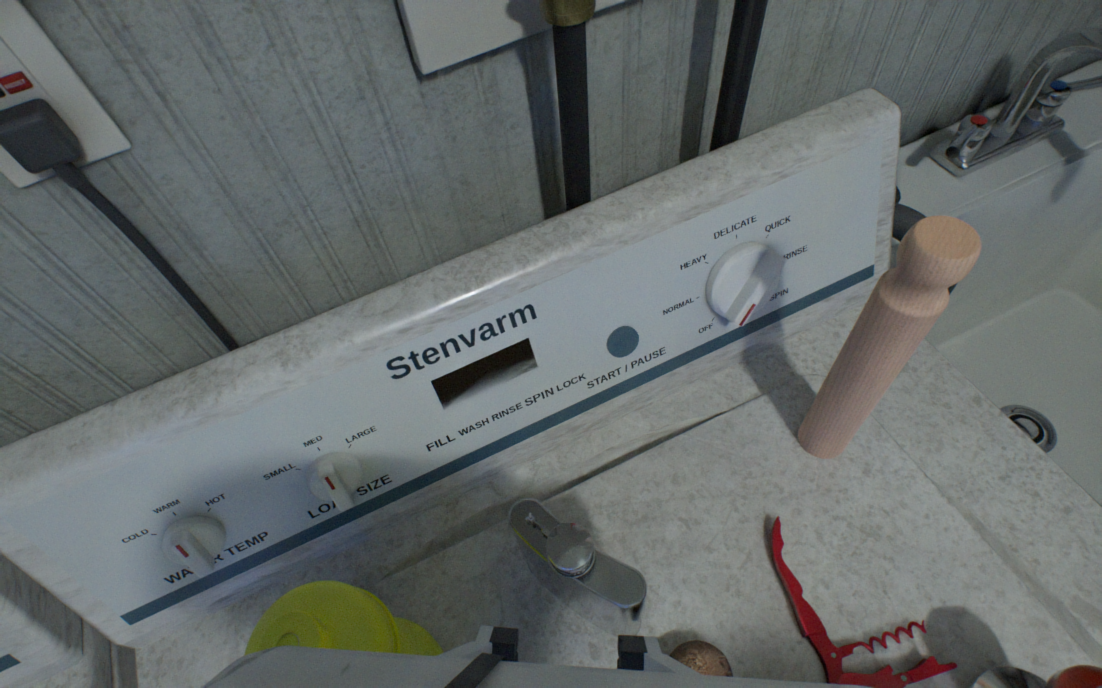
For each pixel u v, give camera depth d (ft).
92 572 1.366
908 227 1.895
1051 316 3.130
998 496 1.511
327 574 1.596
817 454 1.580
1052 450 2.763
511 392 1.526
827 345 1.796
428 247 1.852
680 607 1.438
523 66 1.540
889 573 1.427
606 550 1.529
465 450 1.565
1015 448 1.570
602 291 1.475
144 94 1.234
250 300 1.720
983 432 1.602
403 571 1.561
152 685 1.496
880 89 2.196
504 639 0.756
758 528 1.516
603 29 1.557
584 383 1.594
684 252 1.503
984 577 1.400
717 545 1.505
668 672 0.689
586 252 1.415
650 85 1.751
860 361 1.249
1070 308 3.143
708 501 1.566
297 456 1.404
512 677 0.604
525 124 1.671
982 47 2.264
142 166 1.334
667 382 1.703
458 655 0.701
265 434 1.349
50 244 1.375
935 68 2.240
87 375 1.677
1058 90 2.279
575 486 1.633
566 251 1.403
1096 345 3.016
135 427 1.265
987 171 2.352
